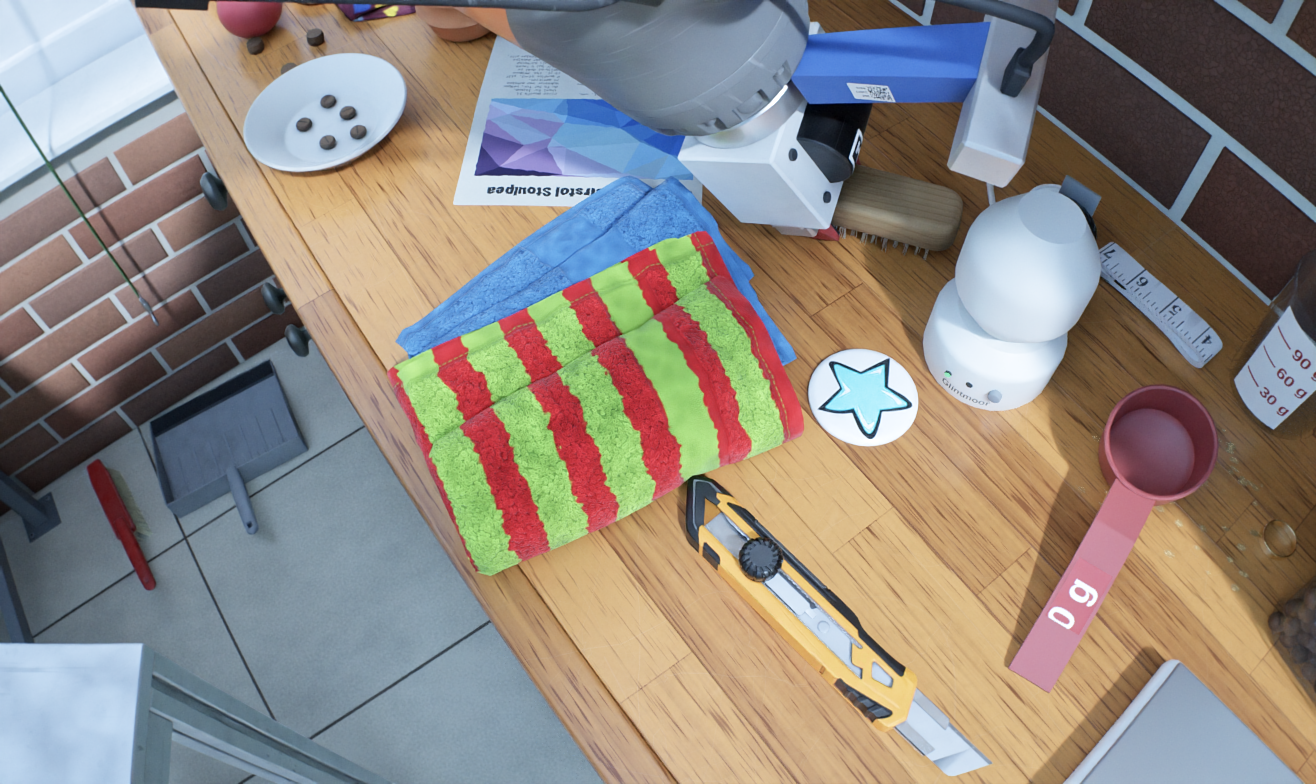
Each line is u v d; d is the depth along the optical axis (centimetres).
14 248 109.3
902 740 39.0
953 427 47.1
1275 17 41.5
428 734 123.9
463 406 42.2
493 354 43.1
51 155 102.2
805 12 38.3
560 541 41.8
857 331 50.1
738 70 36.3
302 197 55.2
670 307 45.0
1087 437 46.8
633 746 38.9
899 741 39.0
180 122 115.0
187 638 129.8
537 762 122.3
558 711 39.7
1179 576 42.7
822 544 43.9
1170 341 50.0
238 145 57.8
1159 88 50.5
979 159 34.2
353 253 52.9
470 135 57.7
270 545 138.1
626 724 39.5
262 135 55.7
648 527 44.3
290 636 130.7
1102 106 54.4
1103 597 40.3
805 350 49.5
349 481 144.0
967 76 34.6
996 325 42.4
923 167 56.5
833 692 40.2
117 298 127.7
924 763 38.5
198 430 147.9
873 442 46.3
